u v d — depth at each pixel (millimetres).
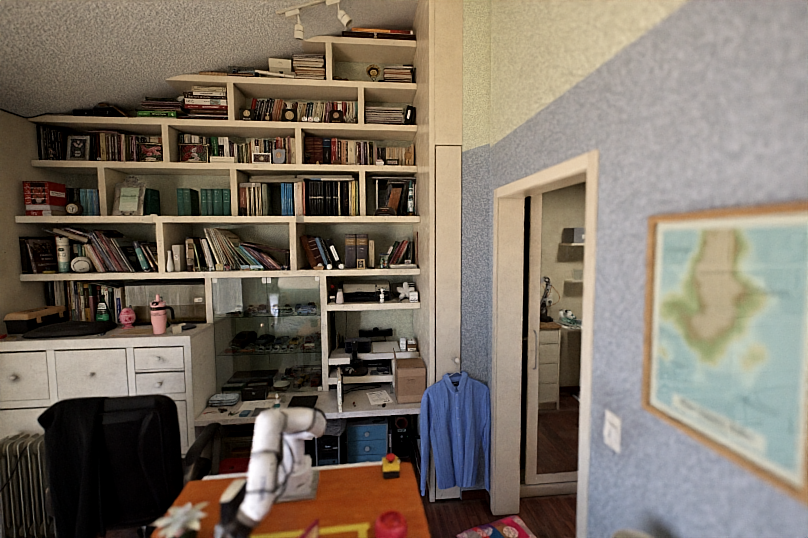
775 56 742
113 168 2742
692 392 927
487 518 2408
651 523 1087
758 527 790
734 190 829
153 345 2336
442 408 2478
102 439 1681
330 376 2816
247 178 3071
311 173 2993
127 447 1707
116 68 2414
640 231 1113
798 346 699
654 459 1069
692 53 930
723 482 864
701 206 910
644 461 1110
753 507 798
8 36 1910
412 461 3032
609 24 1239
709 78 884
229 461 2572
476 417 2515
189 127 2792
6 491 2147
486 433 2490
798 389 700
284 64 2843
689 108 939
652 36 1056
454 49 2357
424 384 2617
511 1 2047
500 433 2395
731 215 809
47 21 1893
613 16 1220
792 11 714
